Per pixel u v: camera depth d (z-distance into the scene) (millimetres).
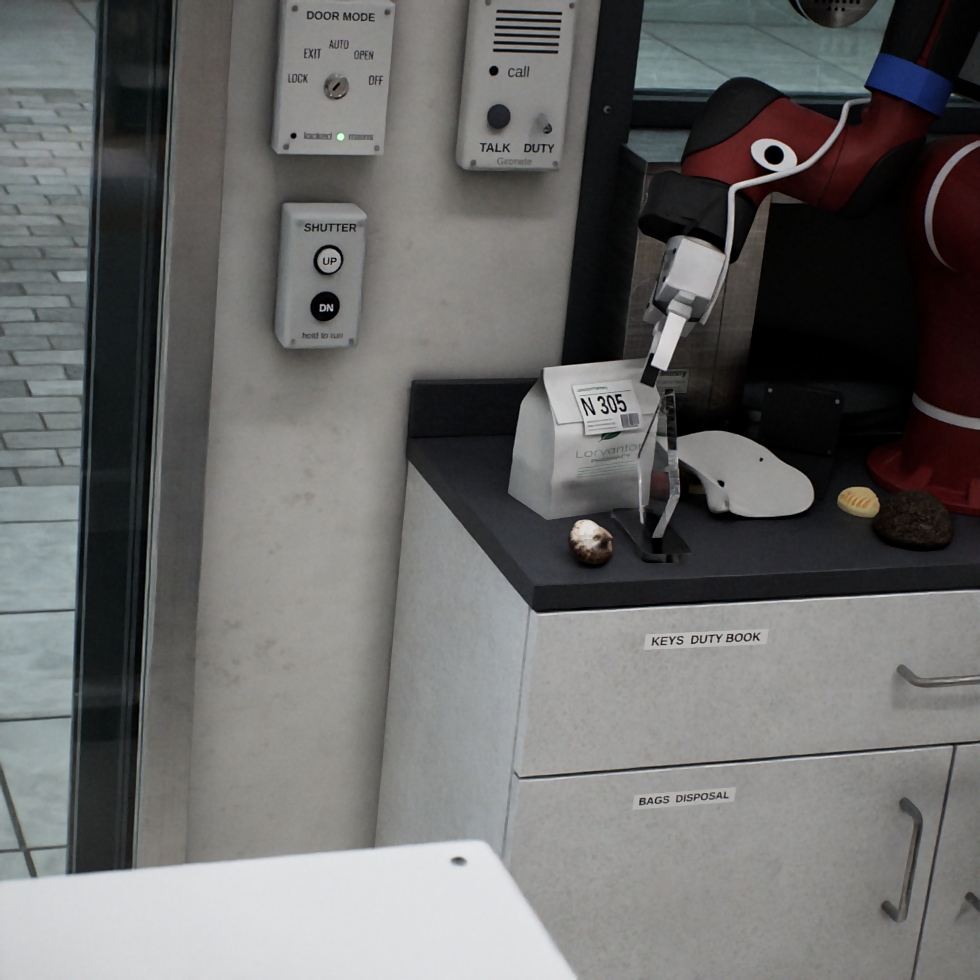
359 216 2396
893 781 2436
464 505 2388
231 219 2405
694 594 2272
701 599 2277
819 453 2549
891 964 2527
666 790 2346
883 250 2853
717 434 2513
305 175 2413
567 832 2325
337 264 2400
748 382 2732
